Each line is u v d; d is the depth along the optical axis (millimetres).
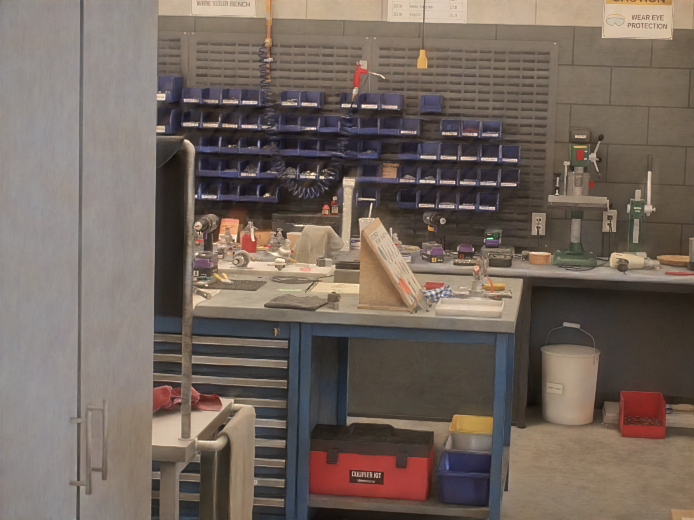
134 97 3519
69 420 3151
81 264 3187
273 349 5916
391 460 5978
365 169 8593
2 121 2697
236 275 6638
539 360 8568
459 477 5923
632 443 7839
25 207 2834
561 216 8508
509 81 8445
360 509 5950
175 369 5977
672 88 8348
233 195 8522
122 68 3413
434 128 8520
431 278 6760
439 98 8493
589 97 8411
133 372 3616
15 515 2855
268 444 5937
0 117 2687
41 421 2977
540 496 6835
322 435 6057
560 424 8205
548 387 8220
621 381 8522
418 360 8166
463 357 8133
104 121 3297
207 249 6646
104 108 3293
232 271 6732
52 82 2951
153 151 3704
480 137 8312
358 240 8503
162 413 4188
